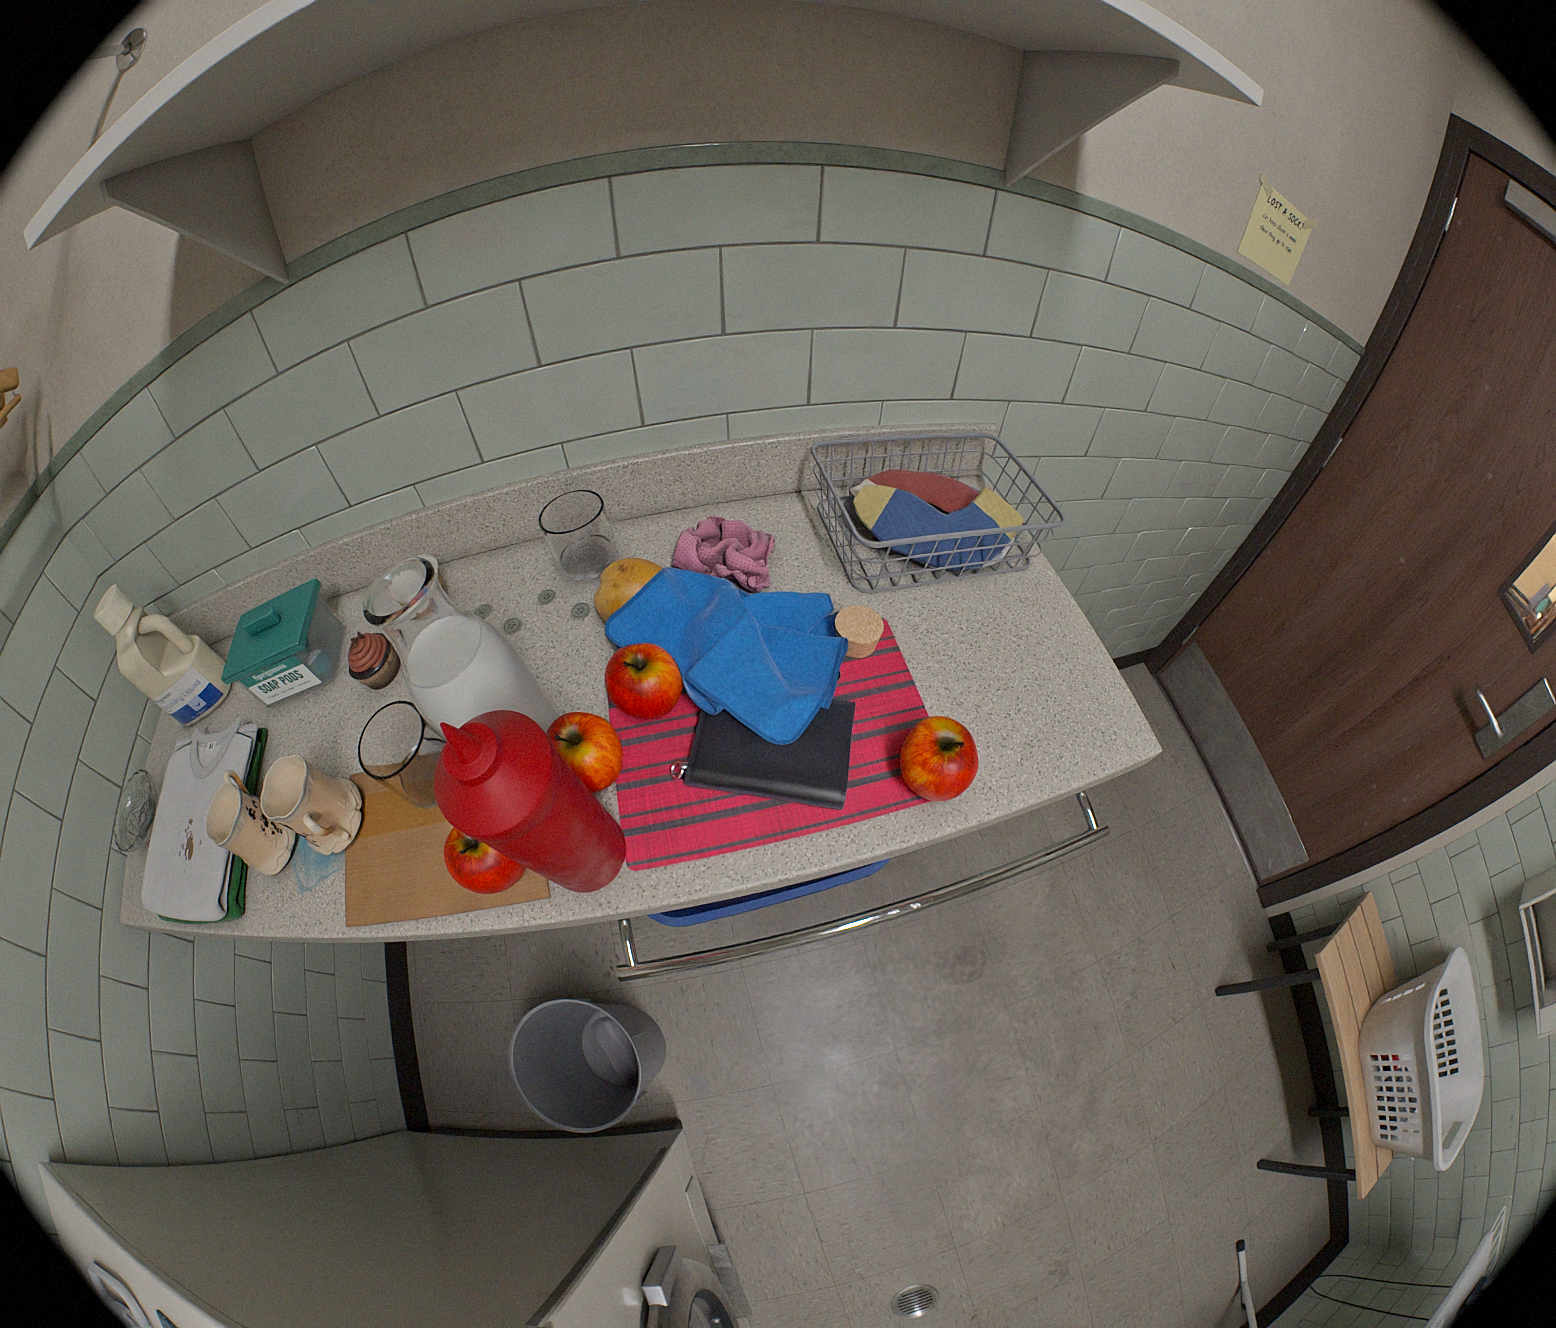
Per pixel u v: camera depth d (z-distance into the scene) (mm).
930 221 412
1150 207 387
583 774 404
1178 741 1493
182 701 408
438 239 305
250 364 294
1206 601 1329
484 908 379
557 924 394
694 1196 658
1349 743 860
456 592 581
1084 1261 615
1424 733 617
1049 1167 811
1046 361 590
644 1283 317
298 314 288
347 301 308
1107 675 540
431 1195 381
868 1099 954
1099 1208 712
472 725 253
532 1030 781
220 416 313
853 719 476
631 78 239
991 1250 686
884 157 344
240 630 432
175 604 445
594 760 406
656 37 209
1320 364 601
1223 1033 945
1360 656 809
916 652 548
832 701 486
